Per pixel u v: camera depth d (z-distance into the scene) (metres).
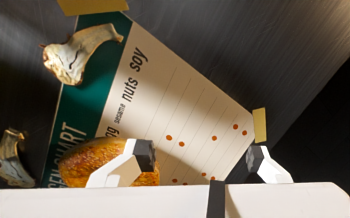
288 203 0.101
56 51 0.140
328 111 1.319
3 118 0.157
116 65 0.157
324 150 1.555
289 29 0.182
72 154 0.168
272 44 0.185
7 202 0.066
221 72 0.186
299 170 1.613
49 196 0.071
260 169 0.141
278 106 0.229
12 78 0.144
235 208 0.090
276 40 0.184
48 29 0.134
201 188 0.092
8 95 0.149
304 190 0.110
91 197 0.074
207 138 0.225
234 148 0.246
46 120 0.166
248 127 0.233
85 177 0.179
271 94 0.217
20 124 0.162
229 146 0.241
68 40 0.138
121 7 0.138
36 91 0.153
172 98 0.186
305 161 1.566
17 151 0.174
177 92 0.184
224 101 0.204
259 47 0.183
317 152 1.544
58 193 0.073
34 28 0.132
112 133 0.189
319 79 0.224
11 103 0.152
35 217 0.065
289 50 0.193
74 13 0.133
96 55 0.150
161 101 0.185
